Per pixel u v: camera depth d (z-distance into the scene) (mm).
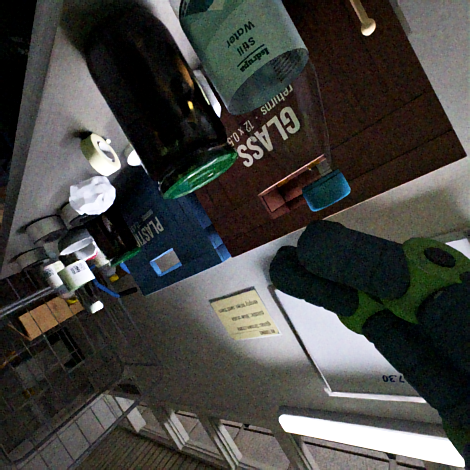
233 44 160
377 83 306
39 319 1381
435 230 629
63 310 1463
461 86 515
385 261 56
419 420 848
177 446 2310
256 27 155
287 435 1356
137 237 732
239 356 1279
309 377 1061
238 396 1427
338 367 941
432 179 596
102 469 2733
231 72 167
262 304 1052
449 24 494
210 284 1195
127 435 3079
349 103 329
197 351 1492
